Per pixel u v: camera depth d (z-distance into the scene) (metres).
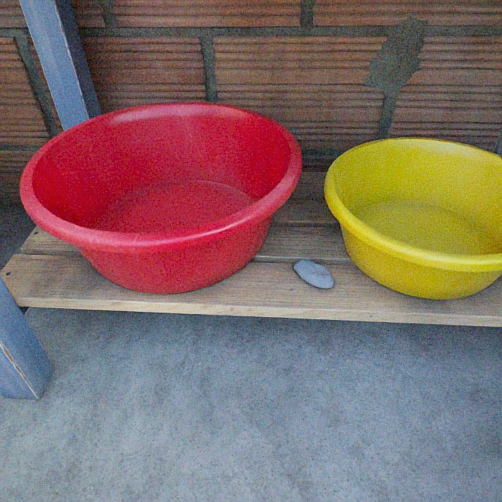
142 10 0.678
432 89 0.726
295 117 0.778
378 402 0.589
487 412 0.575
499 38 0.667
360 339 0.671
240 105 0.771
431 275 0.469
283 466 0.528
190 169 0.718
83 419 0.581
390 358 0.643
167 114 0.676
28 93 0.785
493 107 0.740
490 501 0.493
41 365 0.601
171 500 0.502
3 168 0.903
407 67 0.702
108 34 0.713
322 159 0.831
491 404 0.583
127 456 0.542
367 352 0.652
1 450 0.551
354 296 0.527
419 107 0.751
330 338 0.674
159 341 0.676
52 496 0.508
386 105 0.757
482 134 0.773
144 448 0.549
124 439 0.559
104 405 0.596
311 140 0.808
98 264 0.508
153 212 0.660
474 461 0.527
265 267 0.570
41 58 0.661
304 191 0.708
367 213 0.646
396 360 0.640
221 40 0.699
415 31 0.665
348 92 0.743
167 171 0.716
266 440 0.553
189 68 0.735
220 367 0.638
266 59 0.714
